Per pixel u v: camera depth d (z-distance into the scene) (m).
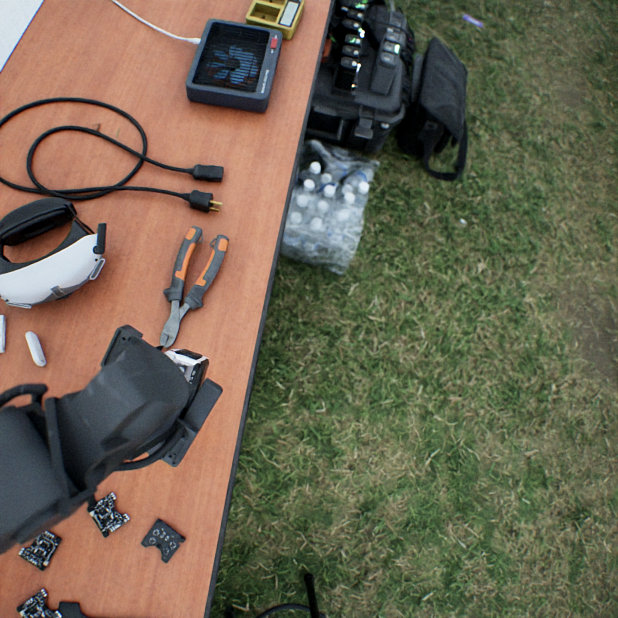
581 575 1.347
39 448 0.274
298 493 1.314
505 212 1.742
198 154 0.772
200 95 0.781
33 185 0.710
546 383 1.527
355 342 1.470
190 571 0.573
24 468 0.256
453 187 1.734
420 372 1.473
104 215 0.712
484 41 2.057
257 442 1.344
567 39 2.177
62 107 0.765
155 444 0.400
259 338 0.690
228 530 1.253
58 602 0.536
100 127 0.762
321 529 1.290
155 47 0.836
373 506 1.332
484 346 1.548
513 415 1.486
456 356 1.505
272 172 0.782
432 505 1.357
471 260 1.647
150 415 0.306
